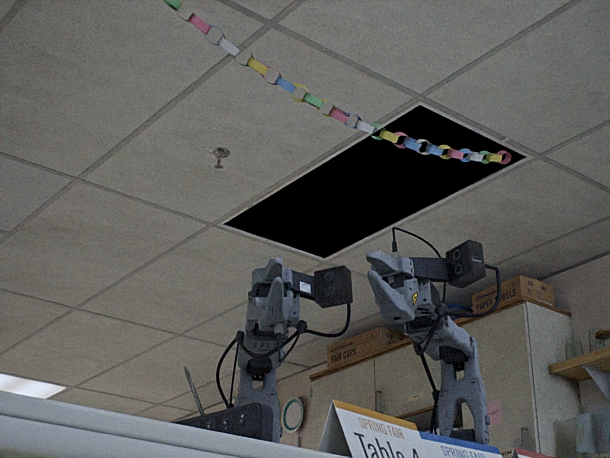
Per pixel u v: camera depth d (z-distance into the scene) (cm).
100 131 346.8
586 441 396.4
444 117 339.4
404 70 314.1
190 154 360.9
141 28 294.6
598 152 360.8
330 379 516.6
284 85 286.3
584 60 309.2
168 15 289.1
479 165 369.3
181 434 71.0
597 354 405.9
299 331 122.7
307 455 77.7
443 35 297.9
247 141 352.5
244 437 74.7
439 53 306.0
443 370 136.4
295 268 454.2
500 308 437.1
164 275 461.1
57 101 329.7
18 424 63.0
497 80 319.2
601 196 391.2
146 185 382.4
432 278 118.2
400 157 363.9
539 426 407.5
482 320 443.5
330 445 91.2
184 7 285.9
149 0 283.0
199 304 493.9
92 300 489.1
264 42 300.8
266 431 81.2
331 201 395.2
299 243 430.5
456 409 135.1
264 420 81.3
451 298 487.9
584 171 373.5
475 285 473.0
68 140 352.2
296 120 340.3
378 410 481.6
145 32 296.3
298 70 313.9
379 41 300.5
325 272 124.2
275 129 345.4
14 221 410.3
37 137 350.3
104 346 550.0
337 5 285.2
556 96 327.3
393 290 113.7
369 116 338.4
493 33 297.1
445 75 316.6
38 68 312.8
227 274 460.1
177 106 332.6
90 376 599.7
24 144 354.7
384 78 317.7
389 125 344.0
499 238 425.5
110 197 391.2
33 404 64.6
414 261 118.3
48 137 350.3
